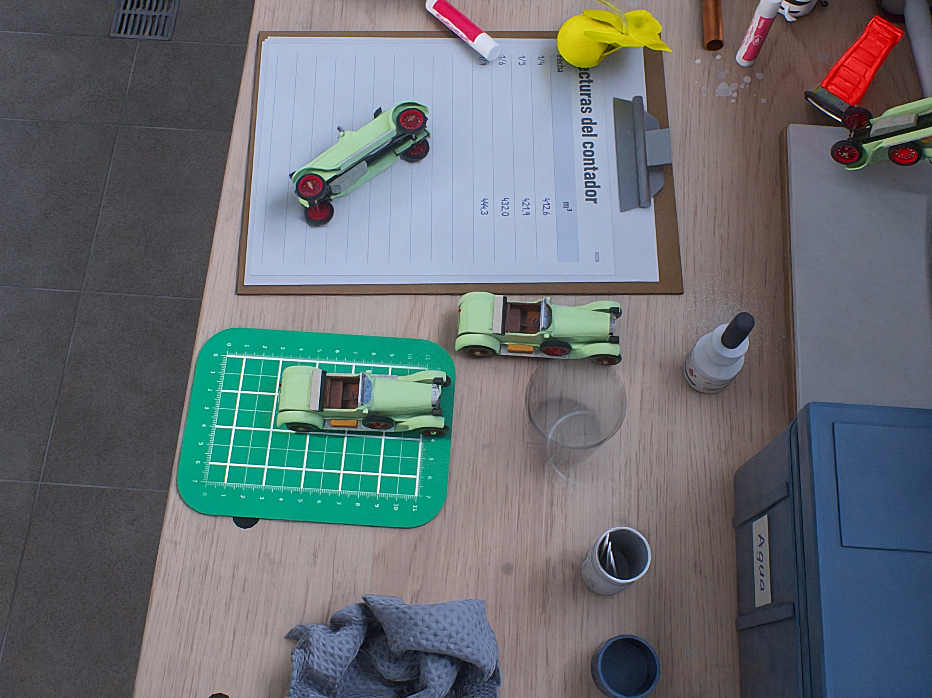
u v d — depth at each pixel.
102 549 1.489
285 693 0.591
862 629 0.459
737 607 0.611
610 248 0.693
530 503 0.633
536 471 0.640
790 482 0.515
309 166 0.670
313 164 0.683
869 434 0.491
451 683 0.559
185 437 0.644
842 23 0.768
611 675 0.594
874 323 0.657
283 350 0.666
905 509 0.478
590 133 0.727
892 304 0.662
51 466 1.534
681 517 0.630
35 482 1.526
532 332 0.654
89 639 1.443
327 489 0.633
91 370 1.591
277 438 0.644
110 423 1.559
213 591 0.612
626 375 0.664
